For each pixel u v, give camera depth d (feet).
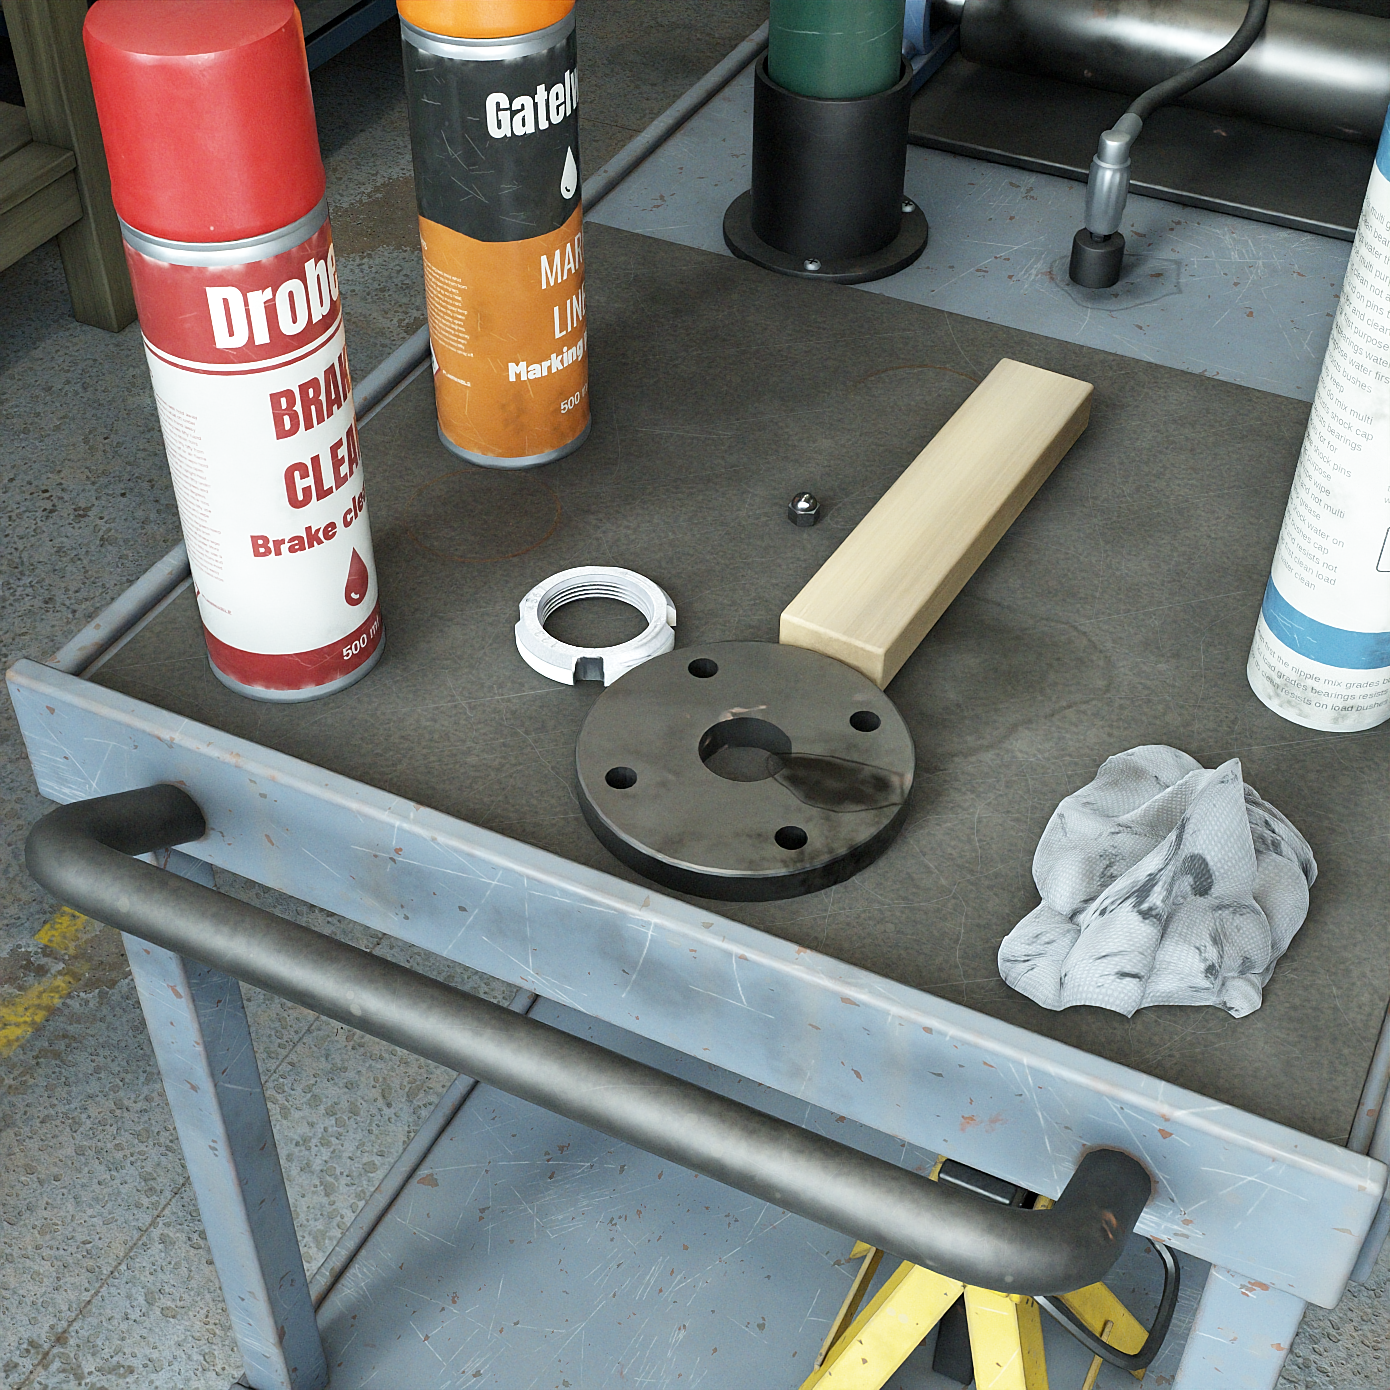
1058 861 2.086
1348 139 3.300
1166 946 2.000
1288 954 2.061
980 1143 1.994
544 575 2.522
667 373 2.868
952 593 2.467
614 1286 3.628
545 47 2.325
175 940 1.941
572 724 2.316
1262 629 2.317
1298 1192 1.823
